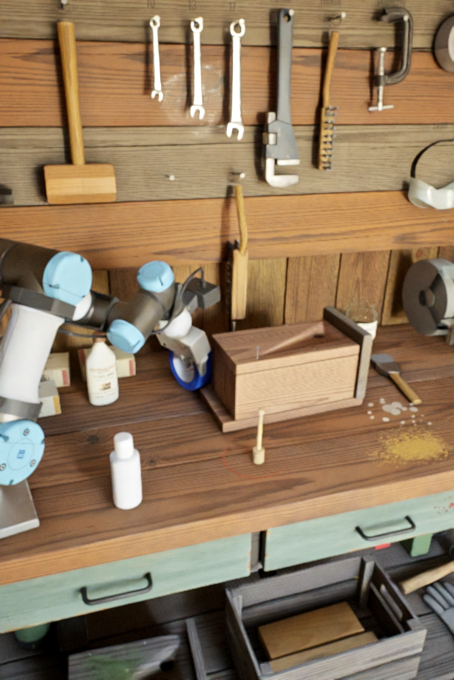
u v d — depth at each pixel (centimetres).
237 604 137.9
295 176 125.5
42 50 106.4
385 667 130.8
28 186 115.5
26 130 111.2
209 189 126.6
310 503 93.3
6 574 81.3
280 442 107.4
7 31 103.6
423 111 133.8
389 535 99.9
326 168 126.4
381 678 132.2
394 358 140.2
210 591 160.1
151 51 111.8
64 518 88.1
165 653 127.3
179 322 105.2
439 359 140.1
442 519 107.9
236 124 118.0
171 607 155.1
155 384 126.5
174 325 105.2
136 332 94.5
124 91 113.4
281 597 158.6
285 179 125.1
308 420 114.4
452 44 122.7
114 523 87.3
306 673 122.1
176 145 120.6
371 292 153.5
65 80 105.7
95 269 126.7
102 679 121.6
